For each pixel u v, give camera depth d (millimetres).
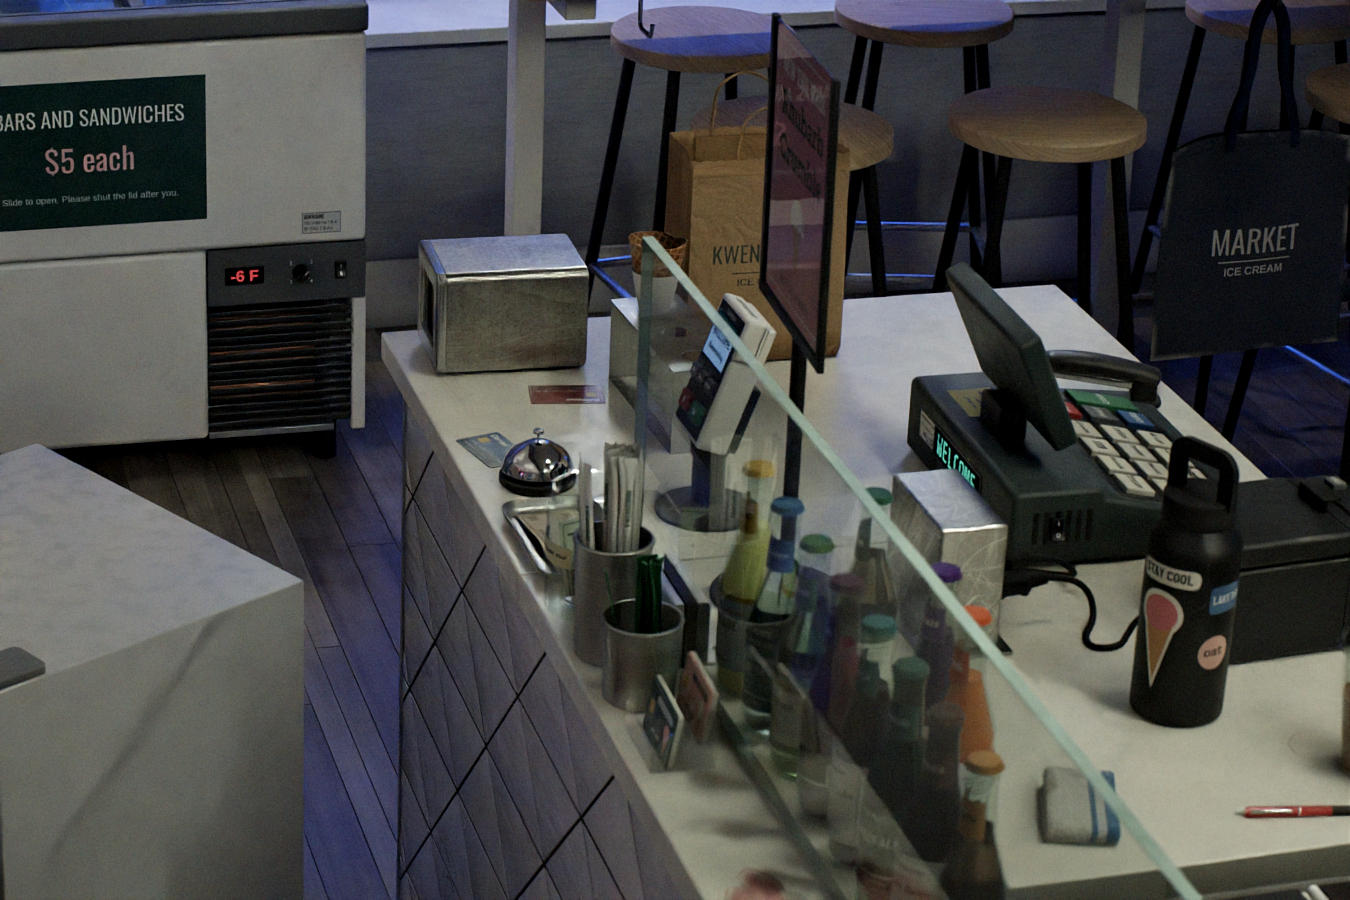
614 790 3091
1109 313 5713
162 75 5513
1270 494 3154
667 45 5658
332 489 5740
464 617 3708
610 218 6467
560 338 3810
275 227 5641
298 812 3544
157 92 5521
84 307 5638
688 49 5635
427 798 3983
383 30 6264
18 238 5574
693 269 3789
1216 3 5902
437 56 6290
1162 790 2872
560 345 3813
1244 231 5325
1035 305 4012
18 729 3248
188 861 3456
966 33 5737
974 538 3090
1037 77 6508
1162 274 5334
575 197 6439
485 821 3664
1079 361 3691
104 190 5568
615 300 3769
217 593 3423
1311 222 5350
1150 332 6385
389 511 5650
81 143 5532
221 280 5662
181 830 3436
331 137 5600
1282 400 6047
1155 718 2984
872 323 3962
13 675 3232
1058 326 3944
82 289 5625
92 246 5601
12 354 5647
